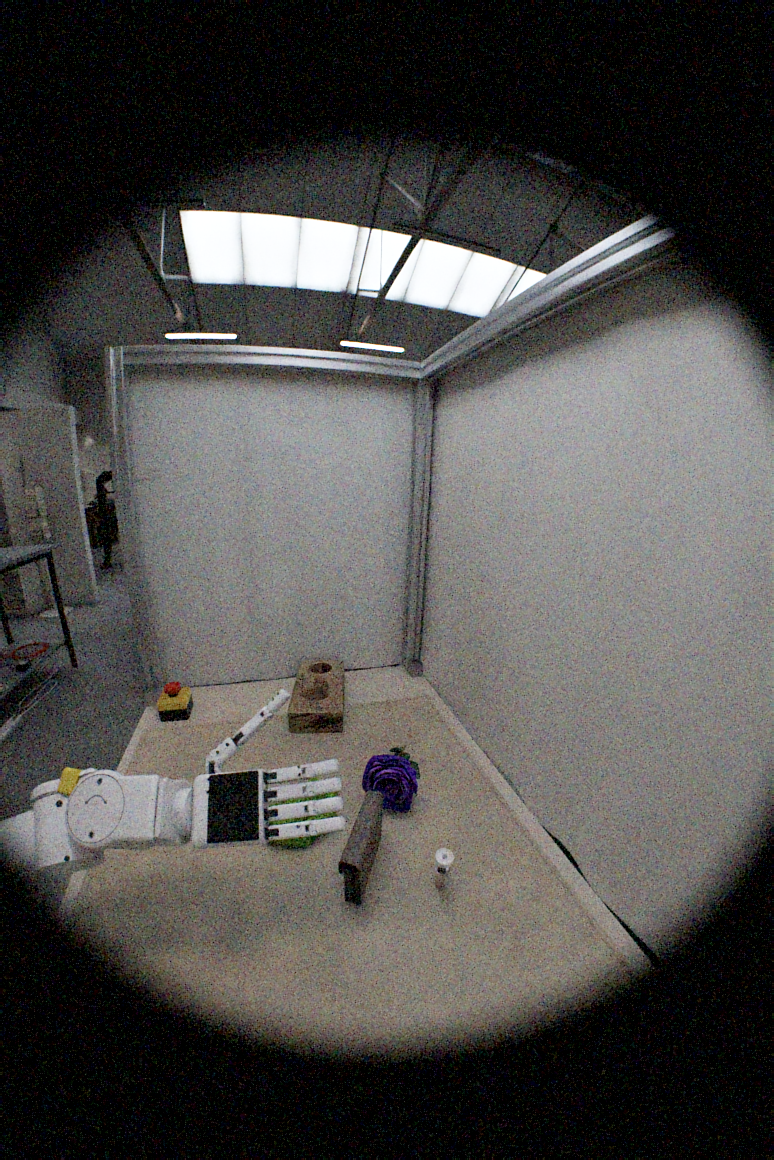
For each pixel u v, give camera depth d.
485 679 0.730
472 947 0.377
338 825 0.337
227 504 0.843
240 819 0.345
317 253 6.497
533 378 0.526
